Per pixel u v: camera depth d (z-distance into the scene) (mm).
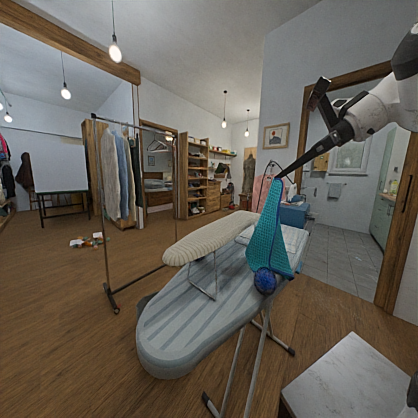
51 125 4678
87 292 1656
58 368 1025
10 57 2683
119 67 2657
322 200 4209
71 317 1375
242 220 571
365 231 3679
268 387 968
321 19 1666
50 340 1188
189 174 4491
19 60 2752
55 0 1736
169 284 452
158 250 2567
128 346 1166
